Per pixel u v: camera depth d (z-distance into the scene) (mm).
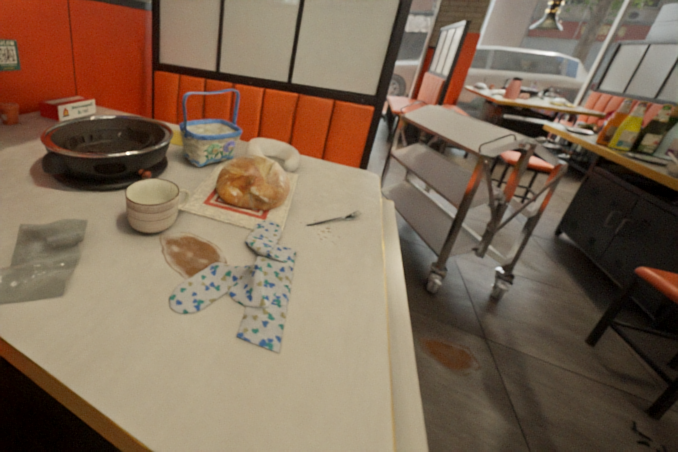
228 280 496
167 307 447
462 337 1285
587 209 1917
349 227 691
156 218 575
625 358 1264
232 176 716
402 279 613
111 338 395
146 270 511
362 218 732
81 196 707
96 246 554
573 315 1458
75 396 332
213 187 802
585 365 1217
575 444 957
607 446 960
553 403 1068
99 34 1547
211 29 1687
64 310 427
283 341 414
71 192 720
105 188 733
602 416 1042
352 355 404
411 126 4468
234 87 1703
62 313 422
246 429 317
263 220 678
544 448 939
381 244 641
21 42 1213
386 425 332
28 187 723
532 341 1299
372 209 778
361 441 317
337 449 308
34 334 391
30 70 1270
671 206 1449
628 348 1311
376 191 879
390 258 672
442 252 1476
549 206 2575
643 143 1538
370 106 1416
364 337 431
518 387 1109
